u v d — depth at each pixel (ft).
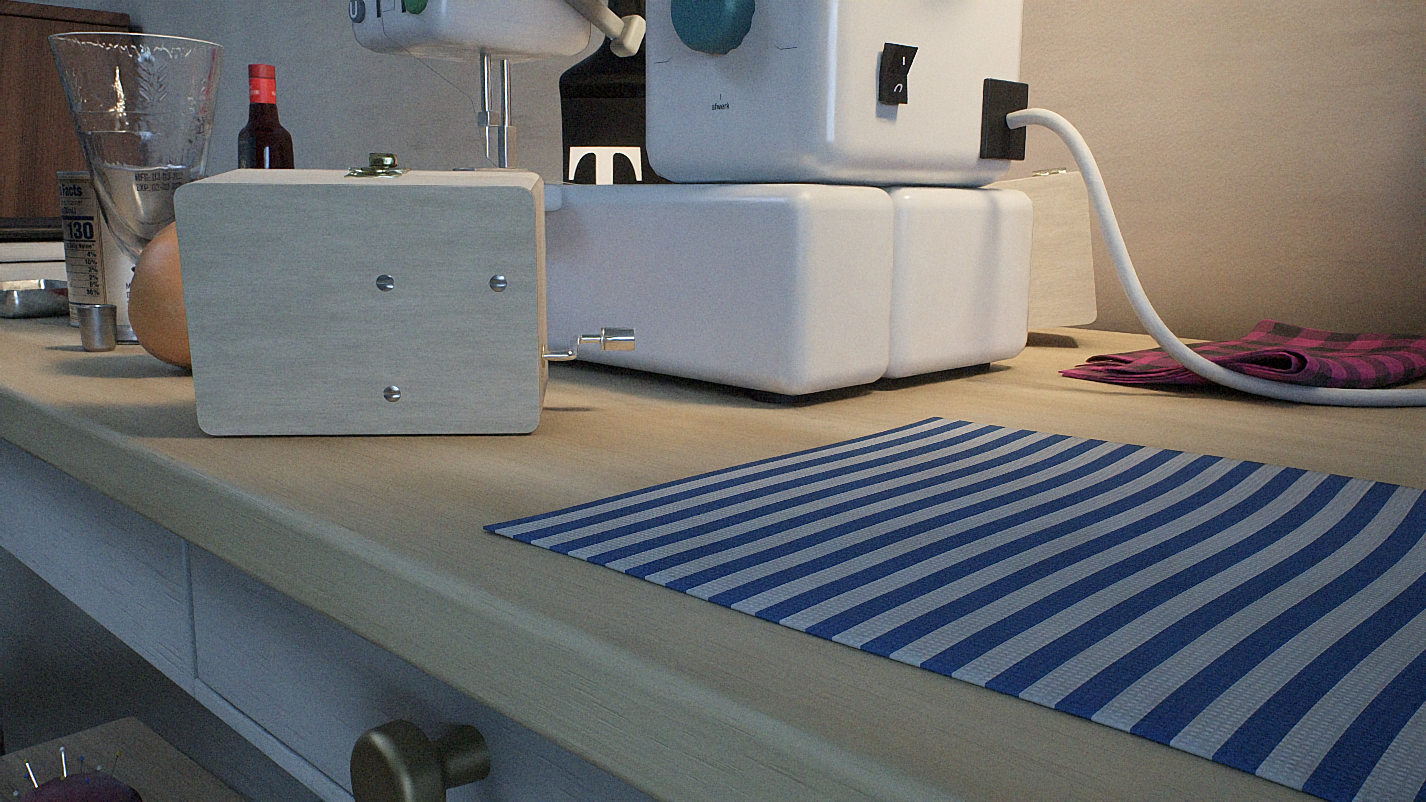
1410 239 1.960
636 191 1.563
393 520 0.915
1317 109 2.040
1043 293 2.012
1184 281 2.242
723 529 0.892
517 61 2.344
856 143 1.405
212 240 1.160
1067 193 1.976
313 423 1.221
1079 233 1.981
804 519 0.922
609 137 2.651
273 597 1.292
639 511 0.937
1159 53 2.226
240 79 5.118
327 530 0.900
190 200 1.148
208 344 1.189
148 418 1.319
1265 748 0.539
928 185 1.595
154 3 5.711
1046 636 0.677
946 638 0.671
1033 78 2.418
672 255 1.511
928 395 1.524
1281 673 0.628
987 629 0.687
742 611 0.717
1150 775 0.519
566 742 0.695
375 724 1.150
